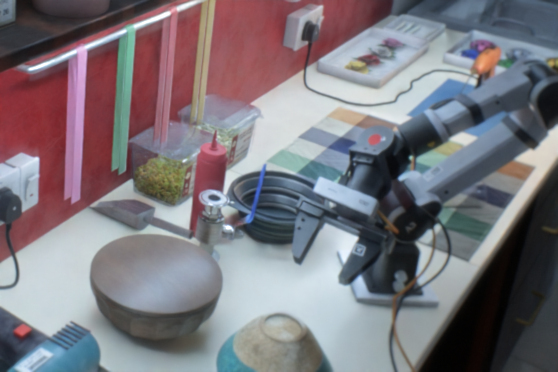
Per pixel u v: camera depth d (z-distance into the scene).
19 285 1.440
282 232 1.574
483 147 1.419
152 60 1.700
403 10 2.954
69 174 1.487
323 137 1.993
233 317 1.403
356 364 1.328
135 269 1.325
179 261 1.352
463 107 1.384
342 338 1.378
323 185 1.330
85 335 1.222
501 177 1.883
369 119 2.096
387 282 1.460
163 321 1.266
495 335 2.255
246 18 1.979
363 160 1.381
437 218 1.455
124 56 1.520
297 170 1.847
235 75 2.019
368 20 2.647
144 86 1.704
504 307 2.228
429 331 1.411
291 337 1.251
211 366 1.300
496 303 2.223
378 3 2.675
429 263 1.436
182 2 1.729
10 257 1.507
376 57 2.391
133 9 1.130
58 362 1.180
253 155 1.896
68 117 1.436
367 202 1.298
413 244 1.447
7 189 1.368
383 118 2.108
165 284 1.300
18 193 1.410
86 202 1.654
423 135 1.382
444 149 1.982
